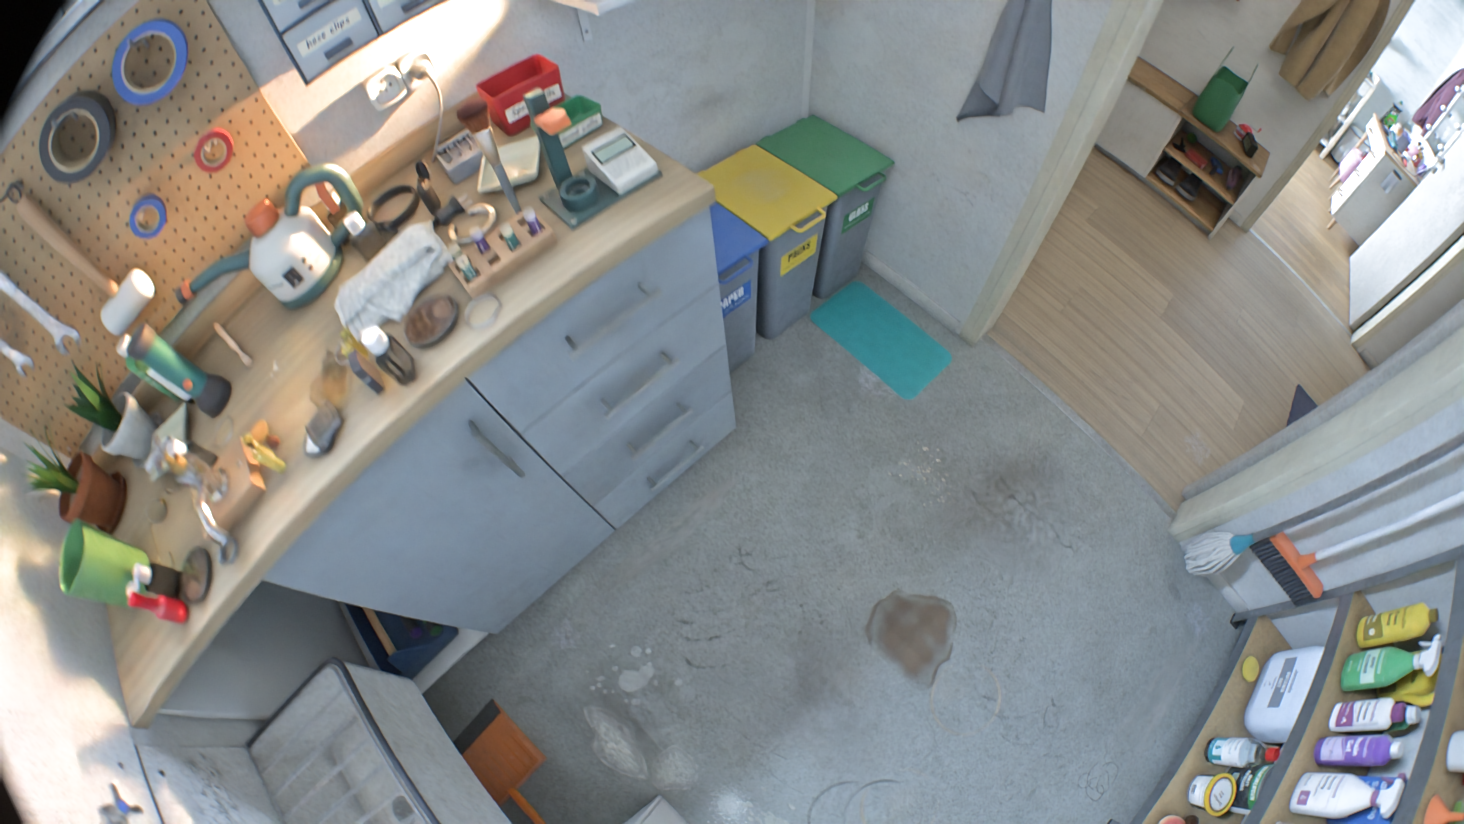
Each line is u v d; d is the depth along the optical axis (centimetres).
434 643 107.5
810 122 134.0
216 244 51.2
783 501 141.3
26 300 22.2
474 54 67.0
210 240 49.9
